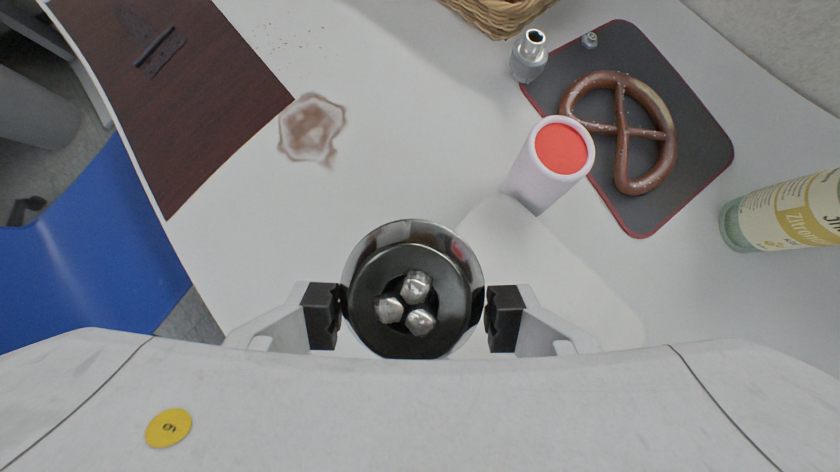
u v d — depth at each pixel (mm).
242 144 400
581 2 409
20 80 1116
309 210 383
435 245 105
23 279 613
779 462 50
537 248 296
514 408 64
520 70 361
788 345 319
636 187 343
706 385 64
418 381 71
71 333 75
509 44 402
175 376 66
